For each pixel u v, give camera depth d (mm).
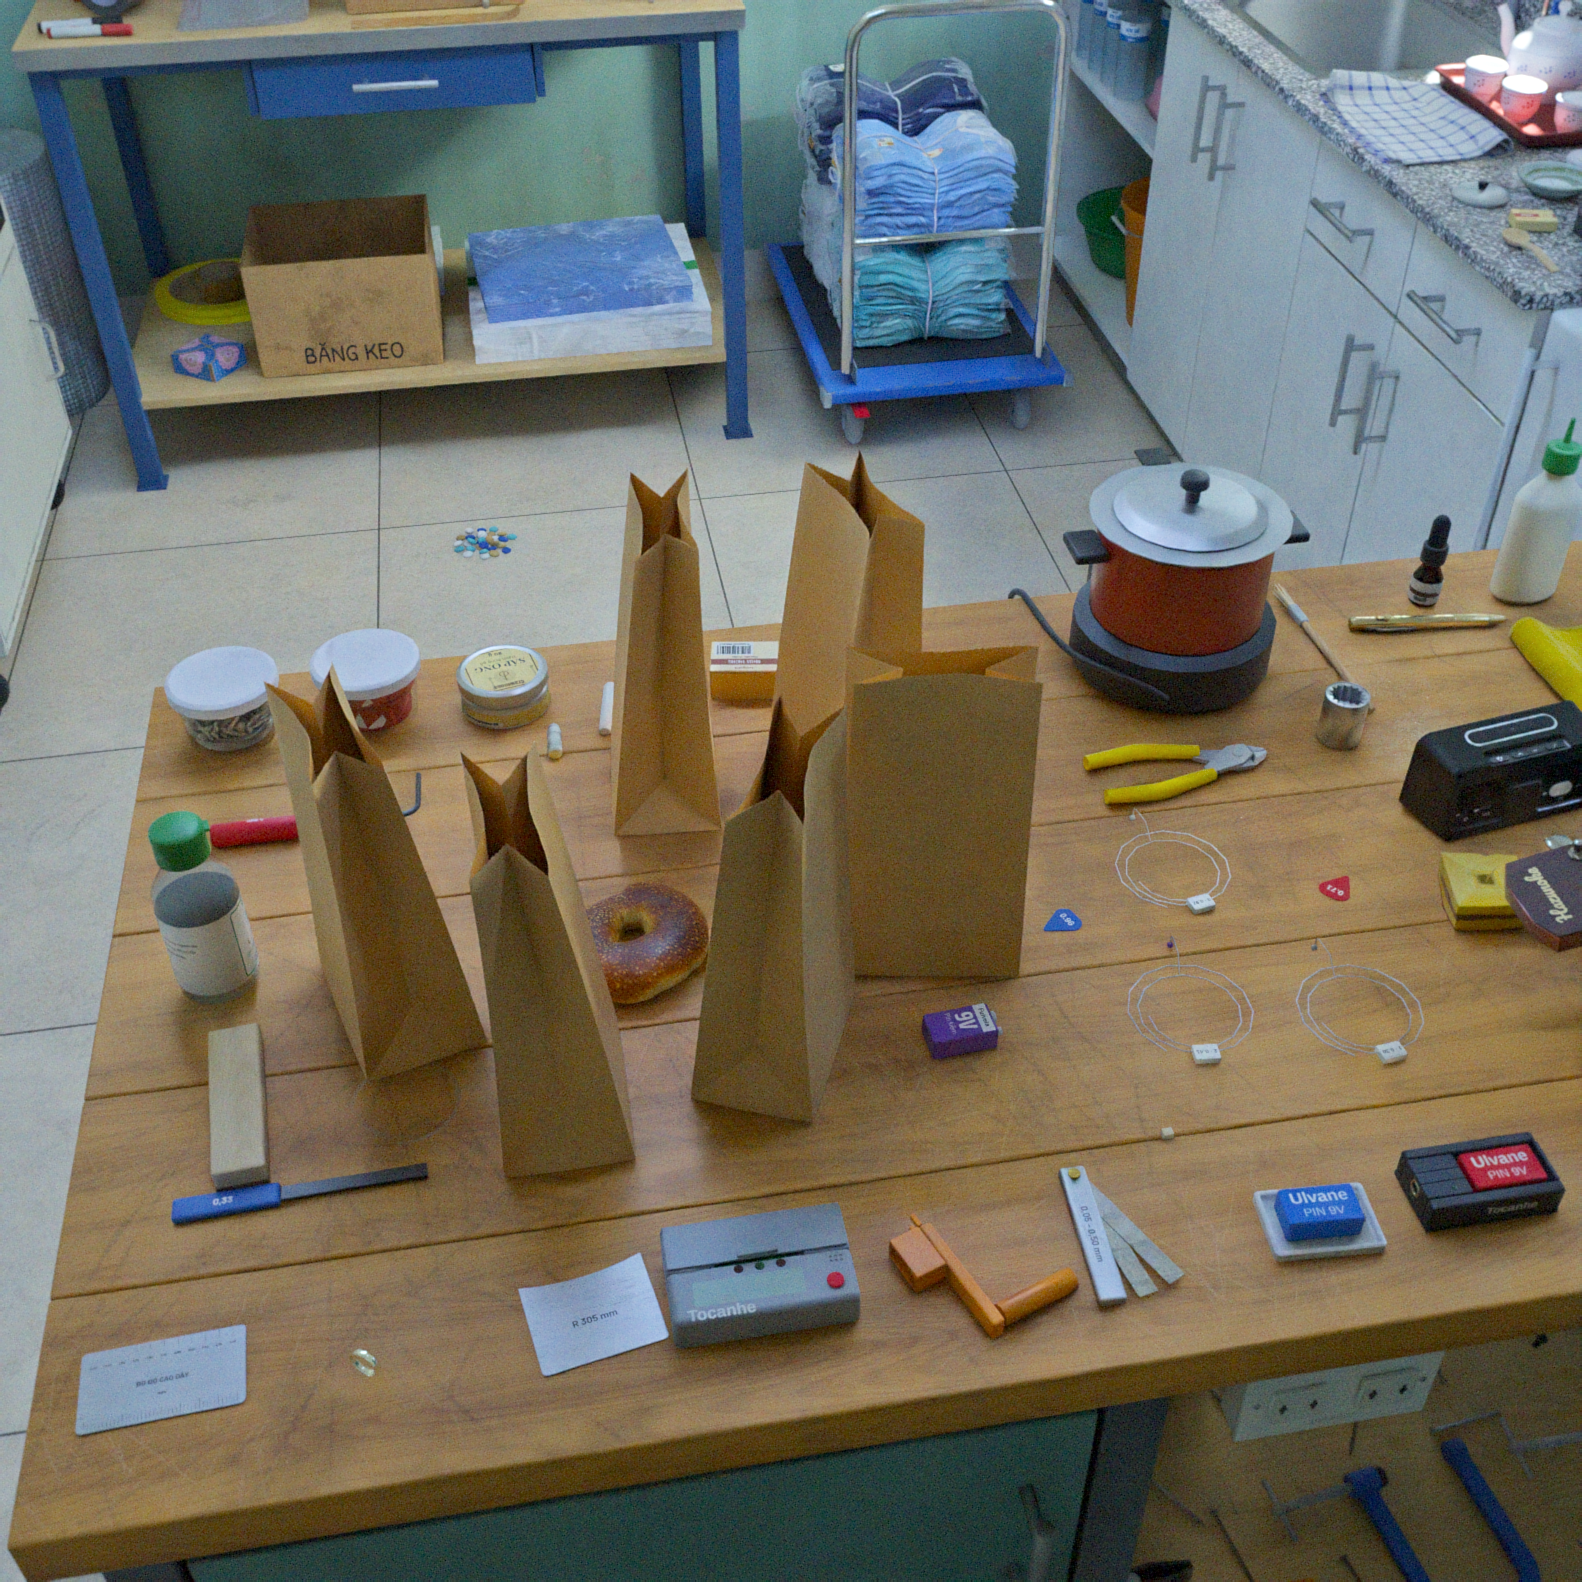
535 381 3753
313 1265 1028
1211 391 3123
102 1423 950
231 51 2925
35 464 3044
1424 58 2992
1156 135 3240
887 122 3534
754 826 989
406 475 3451
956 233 3273
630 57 3673
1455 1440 1637
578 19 2988
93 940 2465
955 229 3414
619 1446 940
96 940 2465
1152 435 3561
